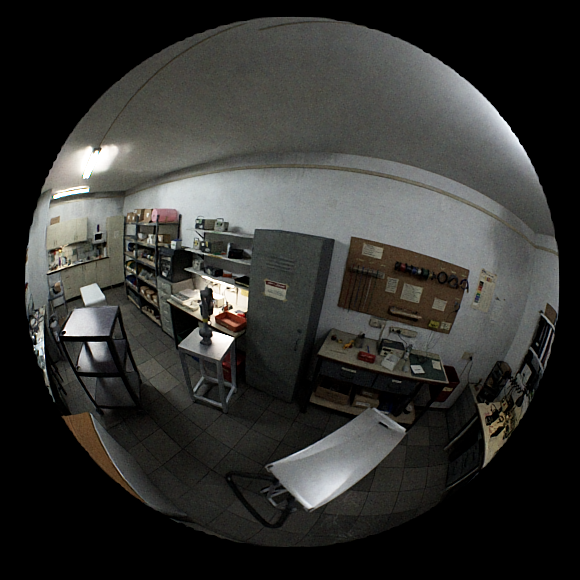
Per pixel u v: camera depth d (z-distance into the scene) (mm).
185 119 933
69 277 2172
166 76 320
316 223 1903
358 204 1701
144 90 348
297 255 1559
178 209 2668
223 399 1583
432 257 1497
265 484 916
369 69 365
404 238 1596
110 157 1133
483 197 1083
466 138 514
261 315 1818
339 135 1227
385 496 657
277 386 1958
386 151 1280
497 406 688
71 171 743
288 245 1571
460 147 653
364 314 1899
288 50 316
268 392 2040
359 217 1726
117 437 726
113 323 1081
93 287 1790
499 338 1203
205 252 2257
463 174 985
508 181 523
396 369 1415
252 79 564
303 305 1629
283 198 1976
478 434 838
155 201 2943
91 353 992
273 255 1641
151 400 1458
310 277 1556
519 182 381
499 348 1201
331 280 1967
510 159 291
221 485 800
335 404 1746
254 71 488
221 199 2289
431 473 722
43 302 899
